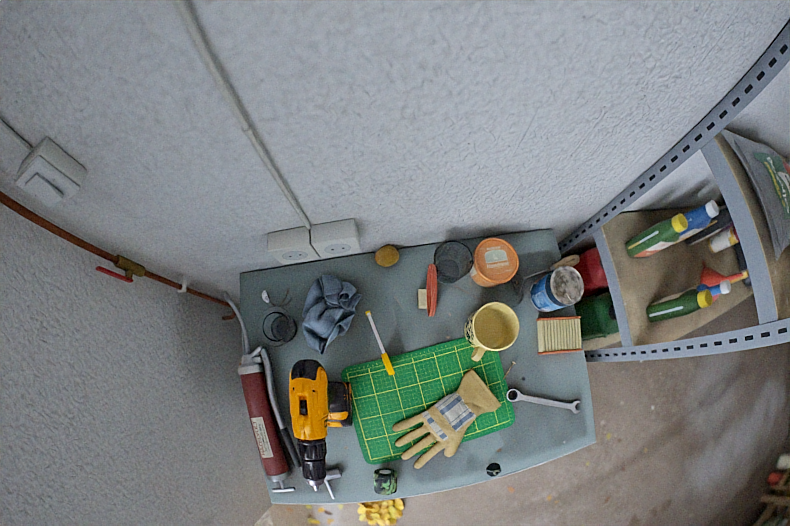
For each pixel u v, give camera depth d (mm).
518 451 599
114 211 321
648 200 657
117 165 245
